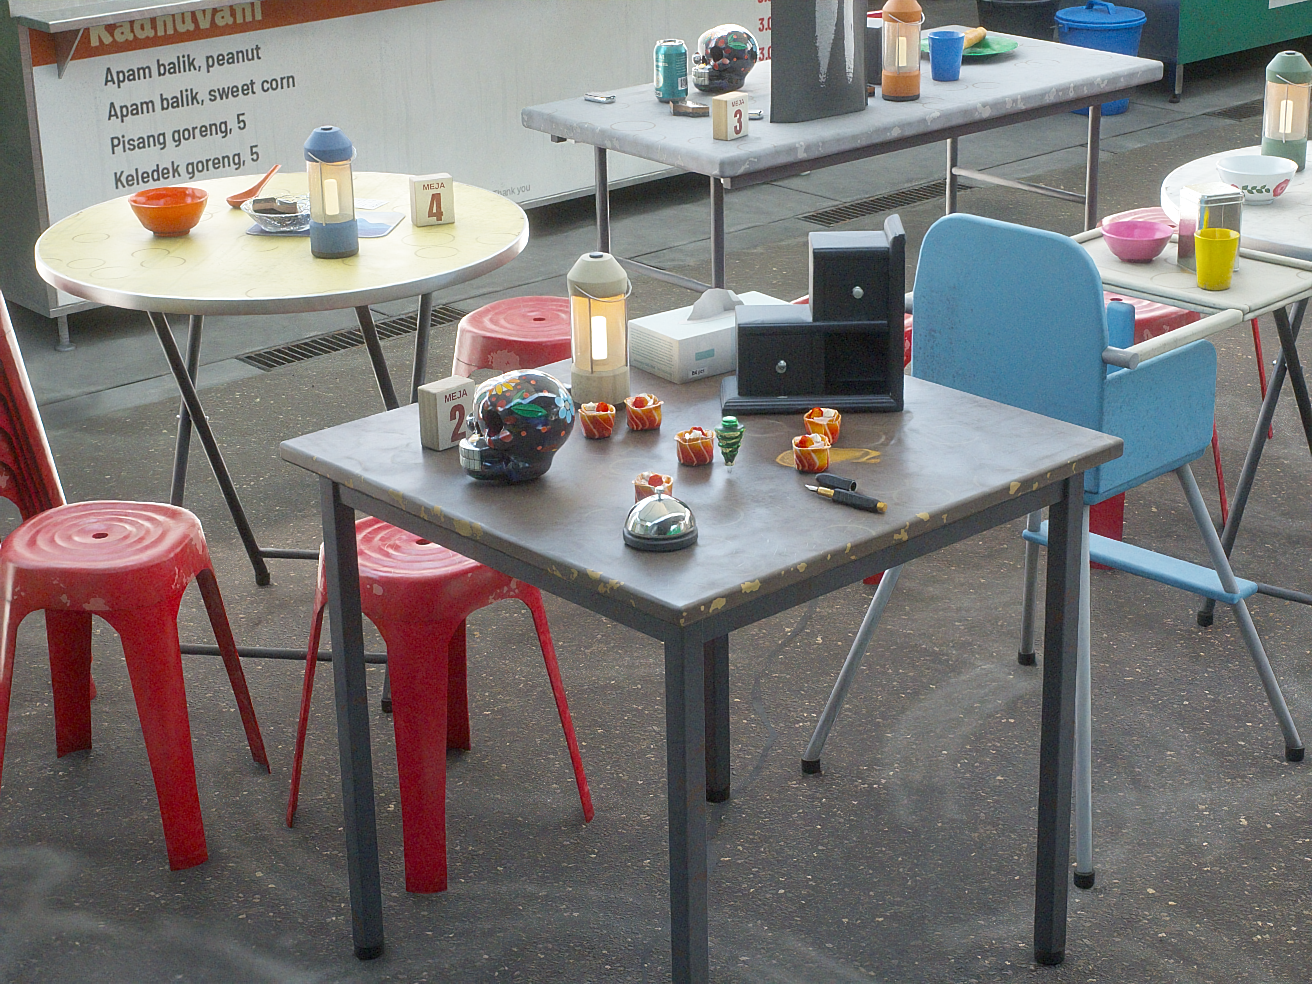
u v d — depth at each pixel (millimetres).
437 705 3591
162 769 3685
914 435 3196
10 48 5800
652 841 3766
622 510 2977
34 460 4107
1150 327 4618
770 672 4306
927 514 2948
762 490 3028
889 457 3123
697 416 3282
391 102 6462
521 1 6646
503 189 6768
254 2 6127
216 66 6105
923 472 3072
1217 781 3902
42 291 5988
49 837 3820
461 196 4381
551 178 6865
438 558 3630
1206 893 3588
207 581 3887
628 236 6940
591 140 4882
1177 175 4403
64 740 4062
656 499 2867
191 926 3567
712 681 3802
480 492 3043
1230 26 8380
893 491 3015
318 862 3730
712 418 3273
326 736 4117
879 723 4115
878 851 3722
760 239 6880
